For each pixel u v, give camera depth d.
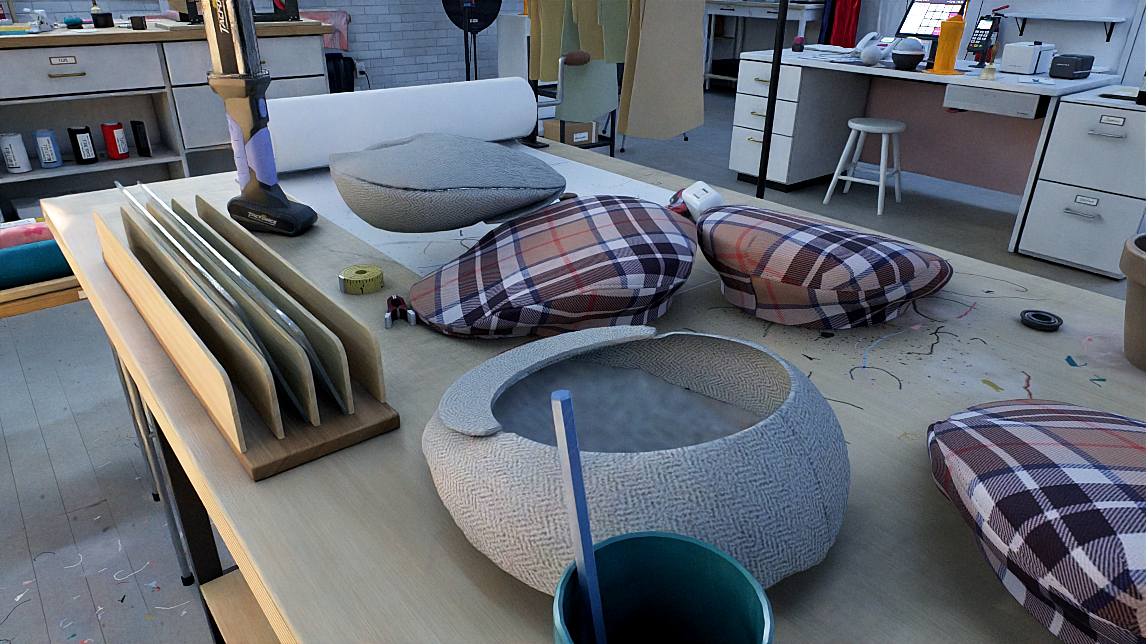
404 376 0.590
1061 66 3.414
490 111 1.231
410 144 0.812
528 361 0.520
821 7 6.710
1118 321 0.698
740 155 4.500
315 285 0.583
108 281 0.757
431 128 1.173
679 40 2.675
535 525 0.361
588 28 2.838
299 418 0.513
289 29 3.516
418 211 0.723
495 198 0.734
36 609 1.517
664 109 2.750
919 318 0.699
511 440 0.400
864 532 0.433
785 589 0.393
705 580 0.291
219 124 3.487
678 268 0.637
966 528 0.437
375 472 0.479
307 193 1.052
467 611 0.377
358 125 1.098
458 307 0.655
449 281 0.690
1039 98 3.197
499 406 0.514
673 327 0.676
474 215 0.738
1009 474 0.367
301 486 0.465
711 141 5.659
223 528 0.454
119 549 1.674
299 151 1.057
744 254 0.660
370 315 0.692
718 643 0.297
